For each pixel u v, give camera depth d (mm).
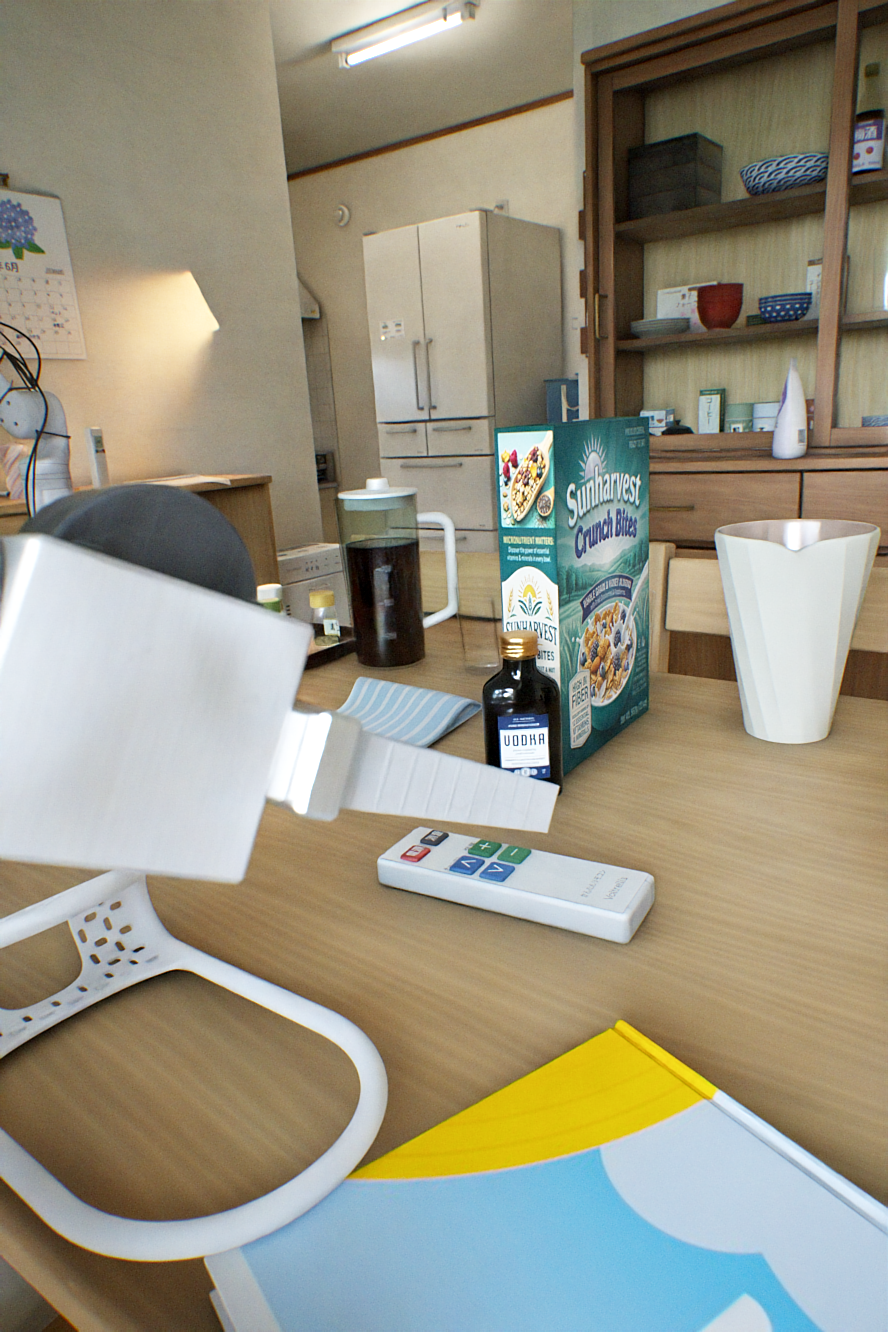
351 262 5607
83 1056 473
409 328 4550
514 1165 363
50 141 2687
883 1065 432
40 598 174
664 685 1026
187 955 533
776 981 498
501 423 4501
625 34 2581
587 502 768
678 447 2482
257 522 3009
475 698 1022
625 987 500
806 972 504
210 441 3260
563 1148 370
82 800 183
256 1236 333
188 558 209
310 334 5952
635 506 856
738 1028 463
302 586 3339
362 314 5658
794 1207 337
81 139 2760
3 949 577
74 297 2785
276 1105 430
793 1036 455
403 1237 335
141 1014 503
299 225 5779
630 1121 381
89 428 2480
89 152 2784
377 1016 489
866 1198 340
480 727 926
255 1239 335
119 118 2849
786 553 753
